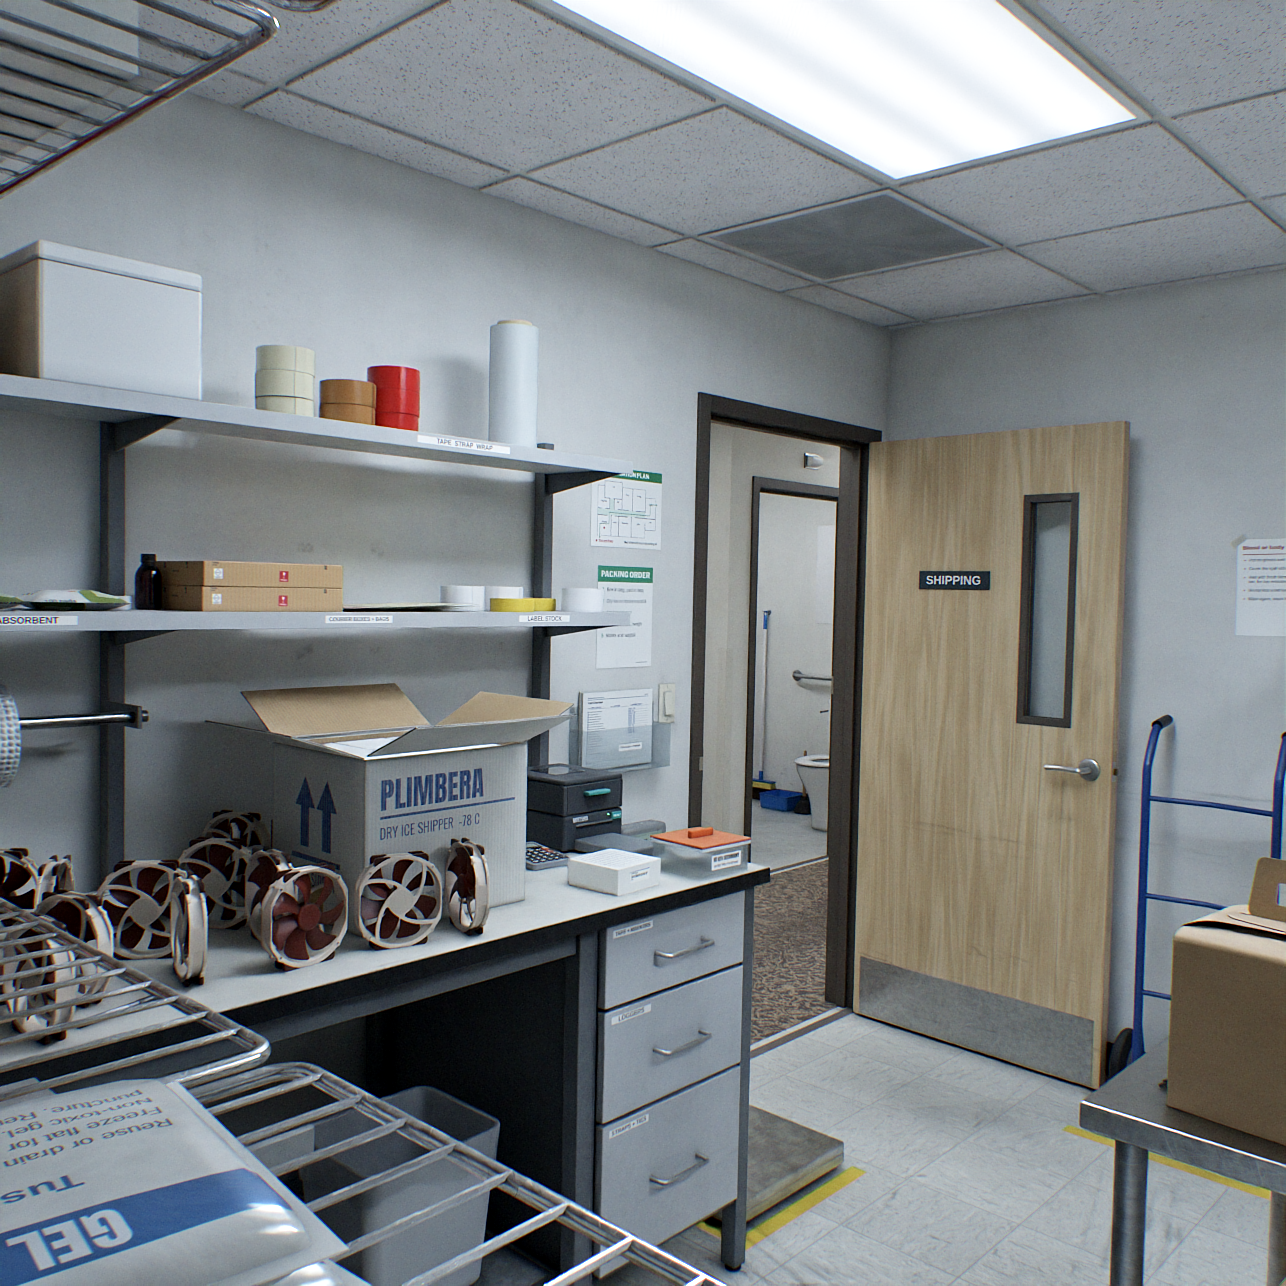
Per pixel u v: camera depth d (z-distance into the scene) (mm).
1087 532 3550
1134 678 3638
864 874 4137
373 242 2615
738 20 1952
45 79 537
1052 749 3640
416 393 2443
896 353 4185
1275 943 1404
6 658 2096
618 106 2301
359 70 2164
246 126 2384
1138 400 3615
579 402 3099
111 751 2188
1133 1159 1471
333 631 2585
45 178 2108
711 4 1901
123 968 582
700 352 3448
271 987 1723
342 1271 309
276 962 1801
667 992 2344
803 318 3816
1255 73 2101
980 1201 2908
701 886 2380
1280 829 3185
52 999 1651
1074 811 3593
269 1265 272
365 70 2164
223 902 2007
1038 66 2097
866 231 3068
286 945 1809
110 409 1996
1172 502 3552
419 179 2698
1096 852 3547
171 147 2273
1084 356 3727
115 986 1713
